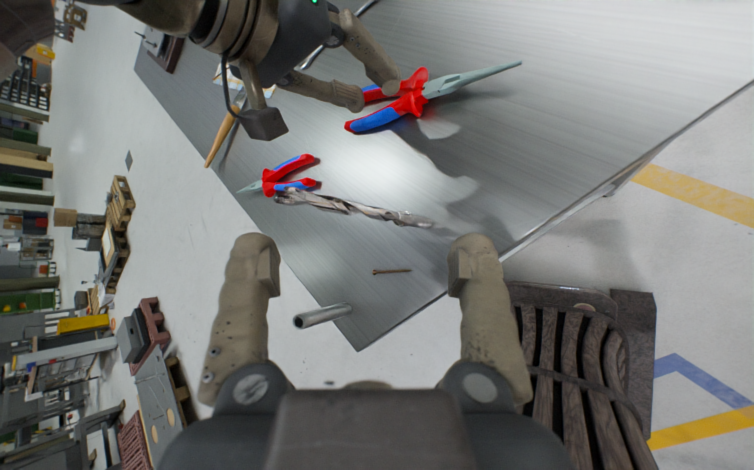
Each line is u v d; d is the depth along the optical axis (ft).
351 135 1.140
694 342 2.412
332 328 5.100
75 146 31.230
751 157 2.277
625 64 0.628
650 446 2.540
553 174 0.701
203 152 2.059
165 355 10.301
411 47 0.983
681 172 2.514
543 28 0.733
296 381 5.643
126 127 16.208
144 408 9.897
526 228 0.732
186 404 8.907
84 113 28.006
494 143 0.793
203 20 0.472
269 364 0.257
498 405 0.227
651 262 2.601
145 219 12.831
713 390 2.333
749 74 0.519
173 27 0.481
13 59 0.337
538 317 2.478
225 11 0.466
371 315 1.028
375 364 4.468
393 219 0.754
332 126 1.213
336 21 0.577
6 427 16.246
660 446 2.502
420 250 0.919
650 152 0.601
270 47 0.566
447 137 0.882
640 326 2.324
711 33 0.551
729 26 0.537
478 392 0.235
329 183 1.206
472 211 0.821
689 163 2.487
